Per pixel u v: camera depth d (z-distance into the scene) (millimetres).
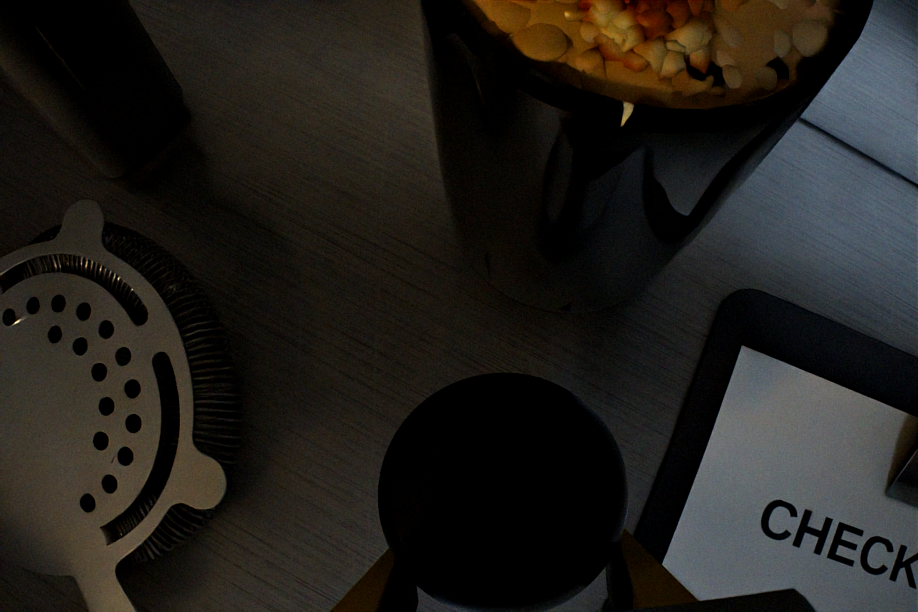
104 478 246
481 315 256
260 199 264
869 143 259
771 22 126
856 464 241
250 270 259
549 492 160
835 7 128
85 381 229
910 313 256
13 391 233
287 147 268
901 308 256
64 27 185
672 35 121
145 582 239
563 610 238
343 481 246
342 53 275
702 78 123
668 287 258
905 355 250
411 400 251
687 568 236
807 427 244
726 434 244
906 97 229
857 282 258
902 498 237
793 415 245
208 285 258
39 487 228
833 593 233
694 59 122
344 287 258
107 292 231
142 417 225
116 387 227
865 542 236
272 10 278
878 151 260
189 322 256
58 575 224
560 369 253
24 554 226
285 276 259
